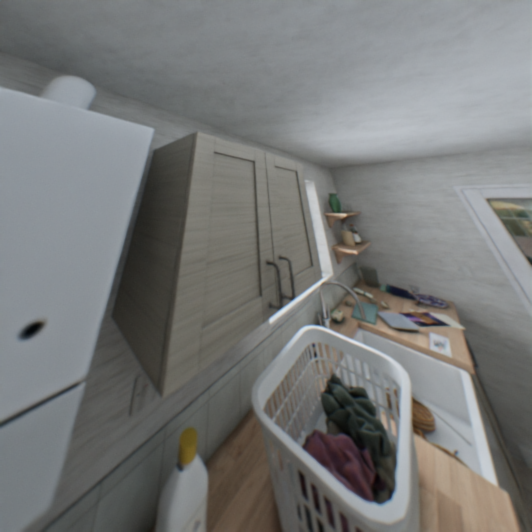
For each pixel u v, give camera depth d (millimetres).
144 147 440
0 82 504
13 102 308
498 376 1161
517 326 1177
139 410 466
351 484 420
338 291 1389
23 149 297
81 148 352
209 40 488
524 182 1347
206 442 538
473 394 743
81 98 474
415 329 1047
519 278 1230
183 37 480
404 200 1758
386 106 822
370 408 573
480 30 455
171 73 616
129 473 422
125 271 532
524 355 1130
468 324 1297
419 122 986
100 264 313
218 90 710
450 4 396
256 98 764
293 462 410
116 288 523
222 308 414
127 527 396
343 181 2185
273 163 785
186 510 369
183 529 357
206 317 383
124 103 732
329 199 1761
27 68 556
